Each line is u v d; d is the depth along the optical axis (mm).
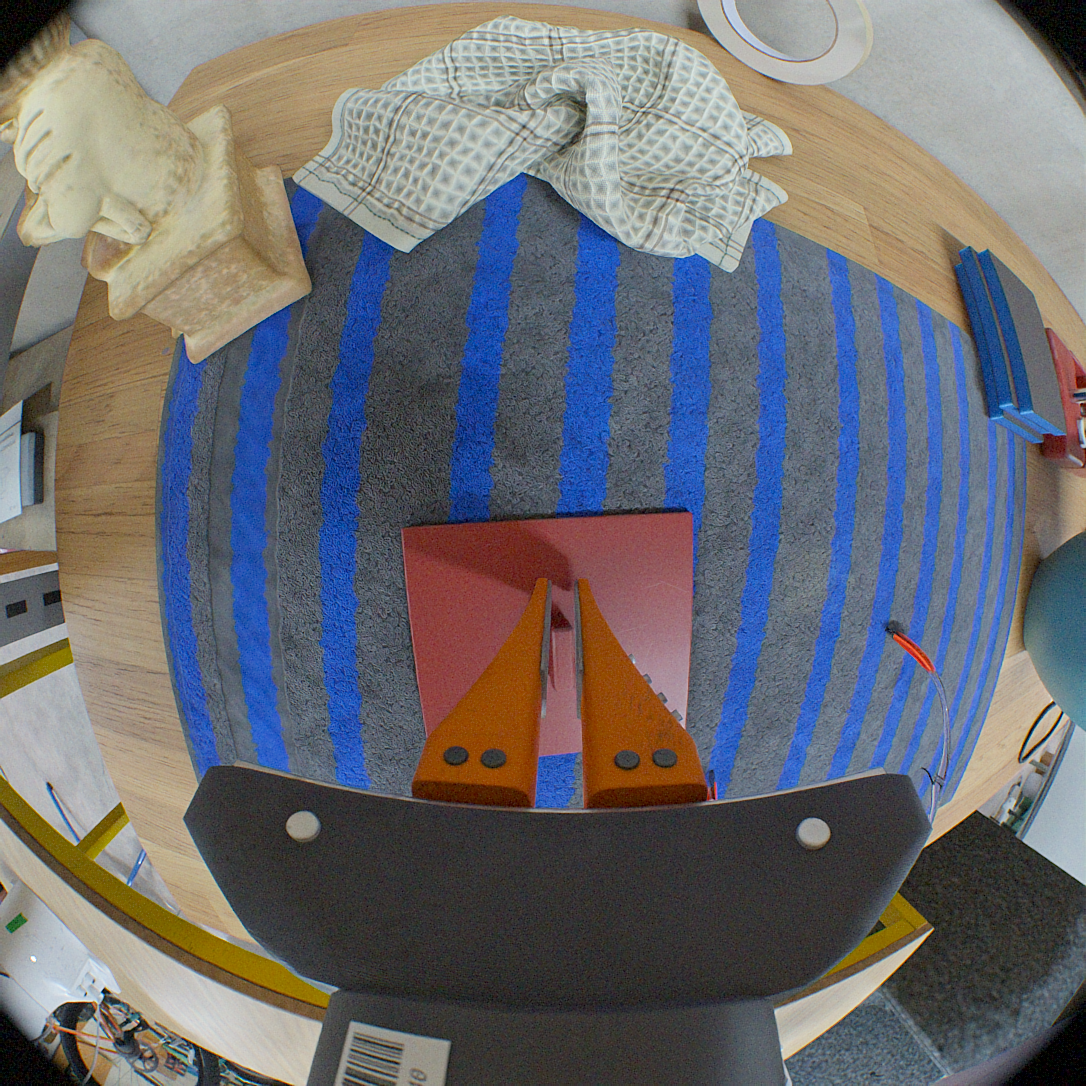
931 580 186
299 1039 147
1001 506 192
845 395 168
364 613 156
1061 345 160
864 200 164
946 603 190
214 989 135
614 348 155
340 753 160
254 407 143
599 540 158
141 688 151
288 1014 142
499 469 156
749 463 165
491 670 98
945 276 175
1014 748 244
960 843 591
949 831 655
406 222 134
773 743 182
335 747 159
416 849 51
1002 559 196
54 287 292
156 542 143
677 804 66
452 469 154
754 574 170
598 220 128
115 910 133
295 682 155
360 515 152
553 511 159
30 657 321
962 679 201
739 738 179
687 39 141
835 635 179
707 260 155
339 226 138
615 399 157
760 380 162
